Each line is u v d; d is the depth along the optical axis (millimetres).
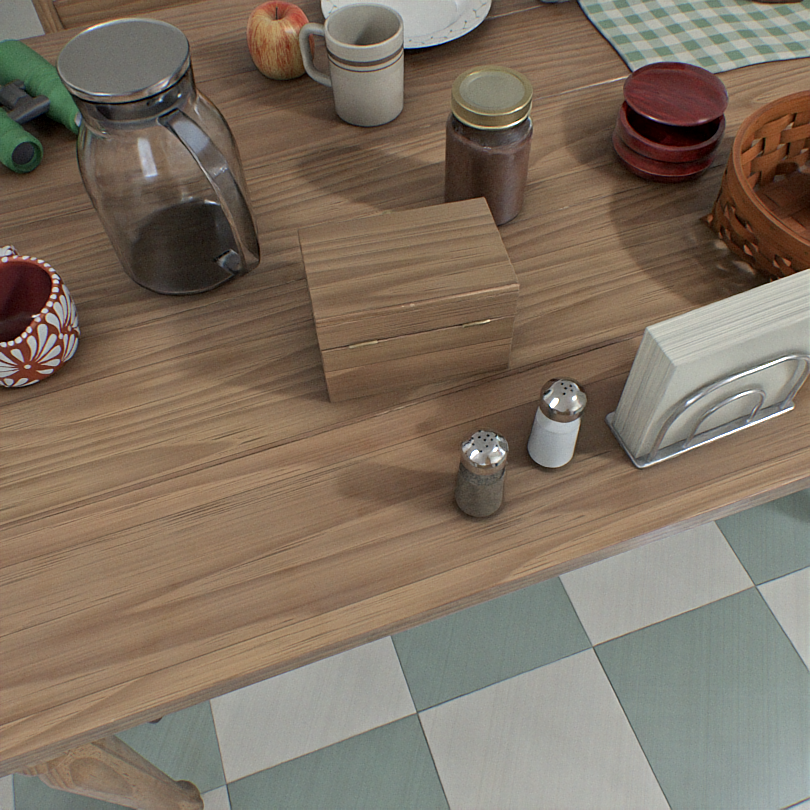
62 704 532
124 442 645
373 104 835
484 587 569
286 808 1168
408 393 665
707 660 1271
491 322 618
